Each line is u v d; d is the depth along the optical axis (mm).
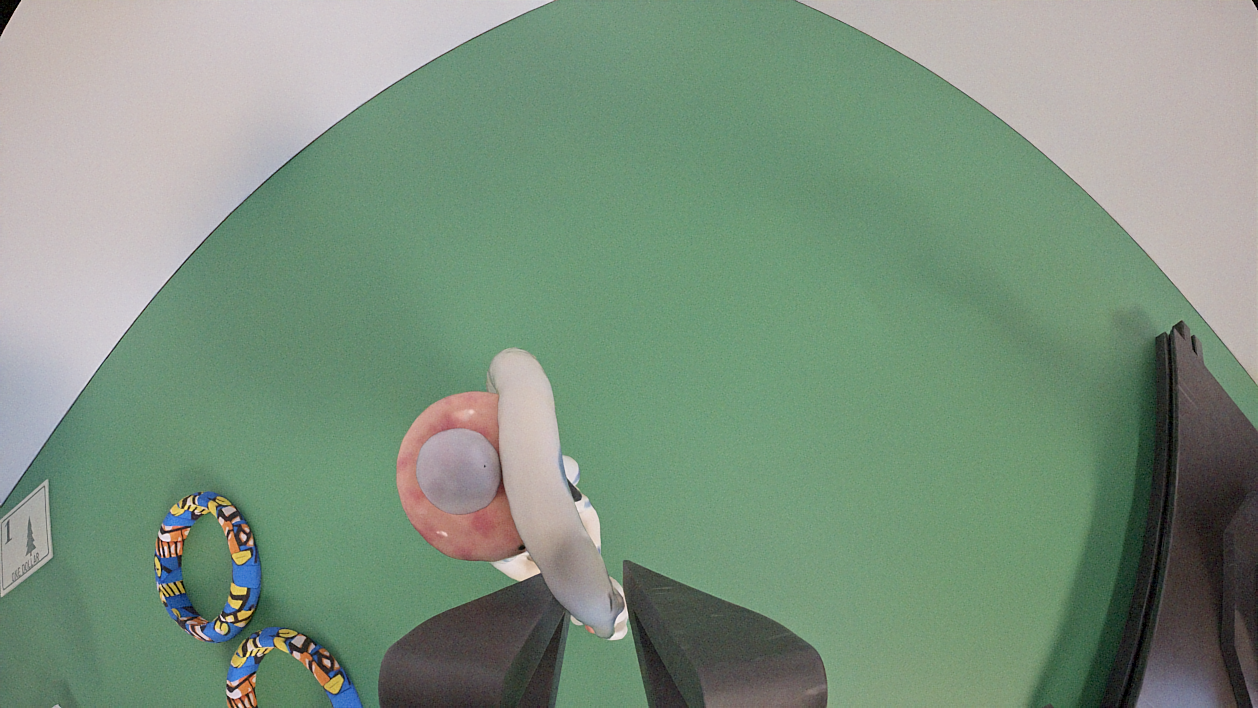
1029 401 254
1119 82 265
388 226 278
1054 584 204
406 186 293
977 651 190
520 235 278
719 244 283
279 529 199
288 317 249
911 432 241
